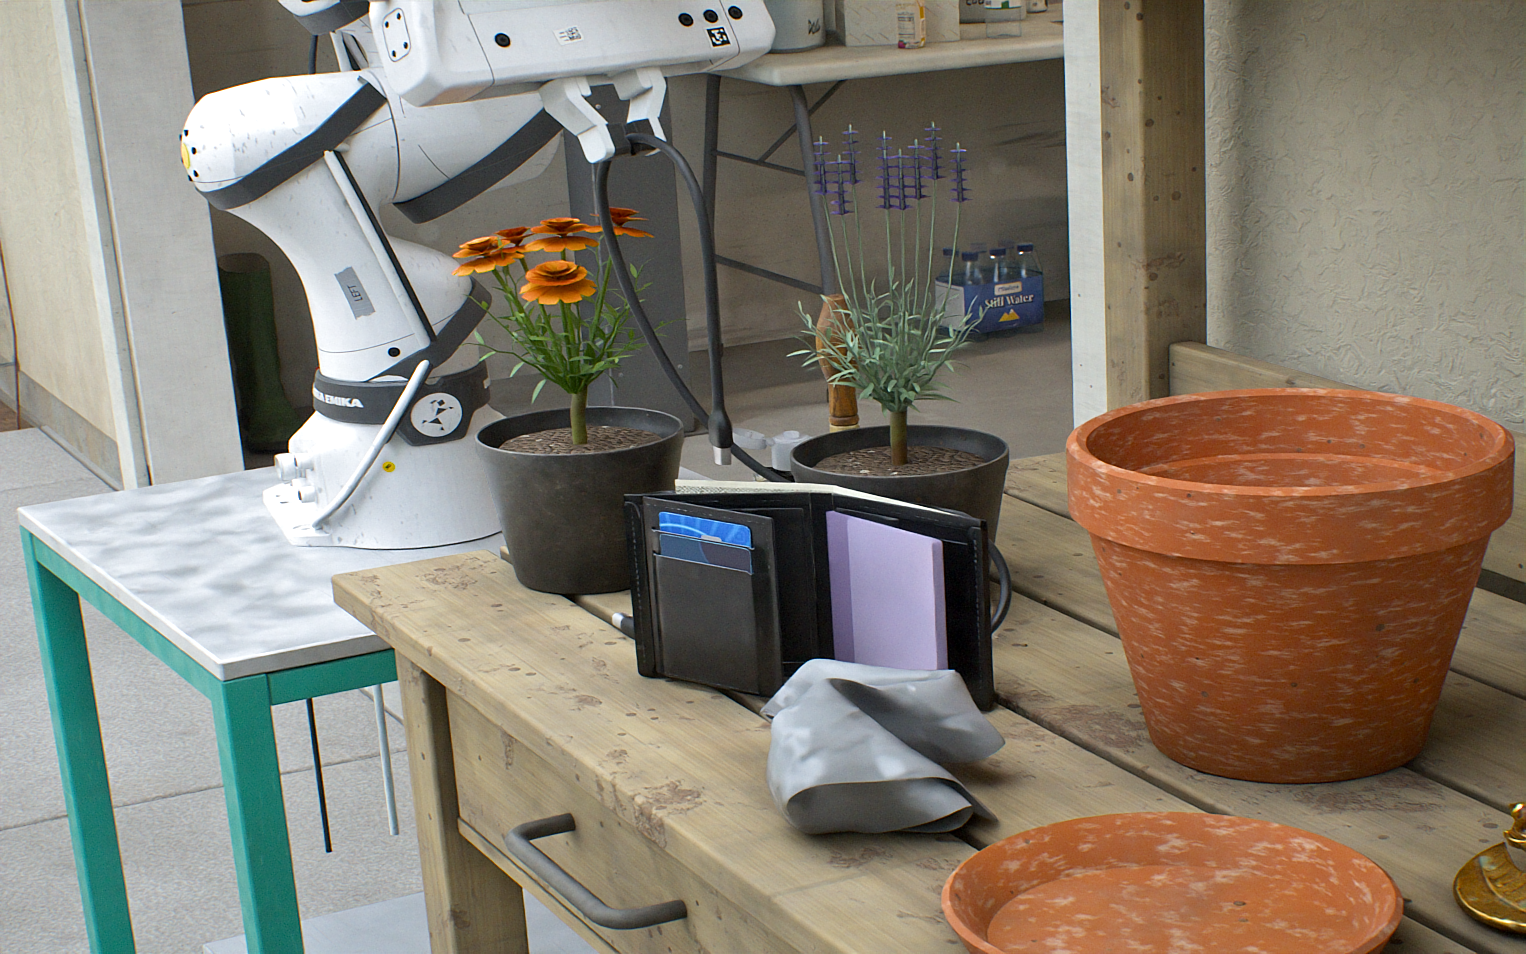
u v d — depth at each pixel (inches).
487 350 211.86
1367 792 46.27
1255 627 45.06
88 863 86.33
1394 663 45.65
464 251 58.14
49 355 195.63
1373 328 63.50
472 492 77.56
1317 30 62.98
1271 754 46.45
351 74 74.60
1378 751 46.66
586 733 50.76
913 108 221.99
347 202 73.83
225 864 121.20
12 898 118.56
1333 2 62.26
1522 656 52.66
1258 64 65.18
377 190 74.31
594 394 192.15
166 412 174.75
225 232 200.21
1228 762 46.89
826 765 44.15
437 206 75.59
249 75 197.67
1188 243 65.86
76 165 171.66
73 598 83.68
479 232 208.79
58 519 81.65
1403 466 49.33
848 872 44.01
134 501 83.28
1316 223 64.53
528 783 56.77
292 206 73.60
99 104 167.36
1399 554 44.07
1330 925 40.68
